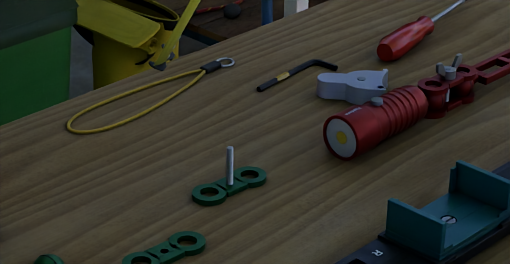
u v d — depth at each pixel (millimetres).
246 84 1263
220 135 1165
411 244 970
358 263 956
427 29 1360
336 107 1221
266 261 980
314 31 1386
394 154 1138
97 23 2682
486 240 991
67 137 1157
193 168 1109
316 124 1188
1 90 2472
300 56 1326
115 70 2735
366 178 1098
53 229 1016
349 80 1232
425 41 1367
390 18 1423
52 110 1205
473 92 1244
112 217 1034
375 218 1040
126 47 2715
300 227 1025
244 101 1229
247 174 1100
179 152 1135
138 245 997
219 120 1192
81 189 1073
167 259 971
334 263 955
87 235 1009
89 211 1042
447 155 1138
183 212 1043
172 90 1248
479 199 1024
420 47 1352
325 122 1127
